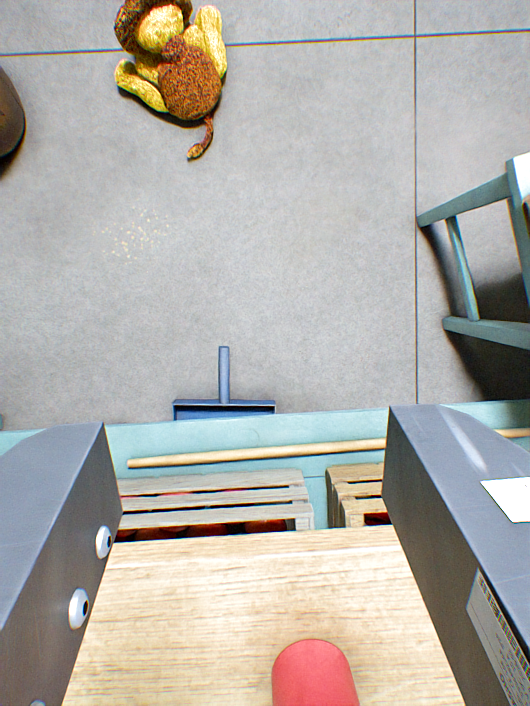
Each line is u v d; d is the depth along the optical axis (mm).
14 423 1072
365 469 887
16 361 1051
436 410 96
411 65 980
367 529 320
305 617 303
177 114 940
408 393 1087
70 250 1018
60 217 1007
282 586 299
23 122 954
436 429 89
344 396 1084
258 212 1016
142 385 1067
